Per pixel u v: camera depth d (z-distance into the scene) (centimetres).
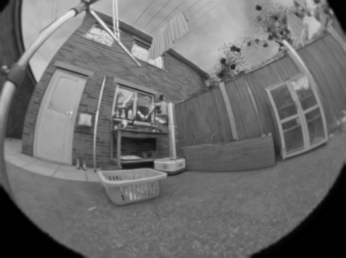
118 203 49.1
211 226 23.6
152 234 21.0
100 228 17.4
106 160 177.0
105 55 266.3
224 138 200.2
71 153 141.4
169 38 78.3
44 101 135.3
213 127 227.5
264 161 87.5
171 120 191.4
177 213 42.5
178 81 453.7
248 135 165.6
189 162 169.8
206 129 239.0
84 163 131.8
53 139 127.3
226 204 42.6
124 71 292.8
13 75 9.3
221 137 206.0
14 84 10.1
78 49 212.5
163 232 23.0
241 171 103.7
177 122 312.9
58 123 145.9
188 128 278.2
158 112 205.1
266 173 67.8
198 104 275.7
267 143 93.6
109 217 30.5
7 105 7.6
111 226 22.1
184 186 93.3
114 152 195.6
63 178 65.1
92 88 215.2
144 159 199.1
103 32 294.4
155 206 52.9
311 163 27.6
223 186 75.2
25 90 175.2
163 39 81.4
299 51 101.2
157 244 13.2
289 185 26.7
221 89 233.2
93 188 68.3
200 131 249.2
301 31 50.1
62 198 30.1
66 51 187.2
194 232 21.2
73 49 202.2
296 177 29.0
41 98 126.9
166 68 433.8
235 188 63.4
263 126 149.2
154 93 337.6
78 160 129.0
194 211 42.8
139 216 37.9
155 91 343.7
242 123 181.9
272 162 78.9
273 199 24.4
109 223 24.4
